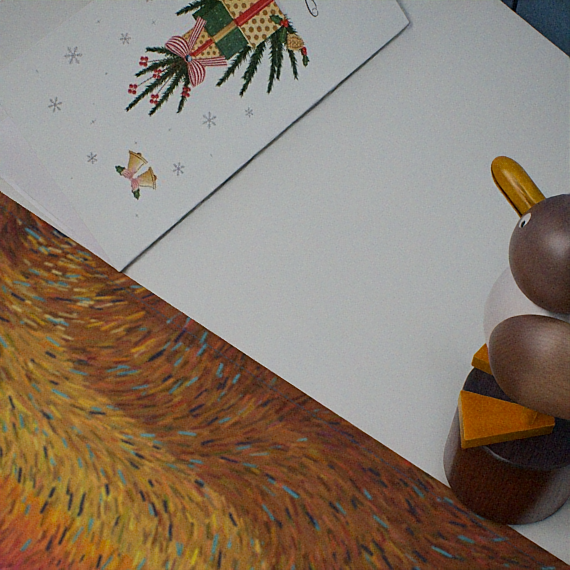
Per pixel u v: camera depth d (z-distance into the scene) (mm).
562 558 611
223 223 695
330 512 618
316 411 643
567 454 581
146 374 650
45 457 628
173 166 689
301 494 622
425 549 610
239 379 650
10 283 672
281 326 667
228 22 705
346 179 710
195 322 664
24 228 688
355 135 724
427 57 752
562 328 517
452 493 624
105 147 672
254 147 711
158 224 684
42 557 604
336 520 616
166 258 684
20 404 640
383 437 639
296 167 713
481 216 701
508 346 523
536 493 593
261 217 697
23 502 616
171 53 690
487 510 610
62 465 626
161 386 647
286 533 613
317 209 701
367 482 626
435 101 737
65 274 676
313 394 649
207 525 614
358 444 635
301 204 702
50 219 694
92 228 668
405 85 742
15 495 618
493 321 537
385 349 662
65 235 687
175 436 635
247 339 663
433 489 625
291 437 636
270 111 715
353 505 620
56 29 662
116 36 676
